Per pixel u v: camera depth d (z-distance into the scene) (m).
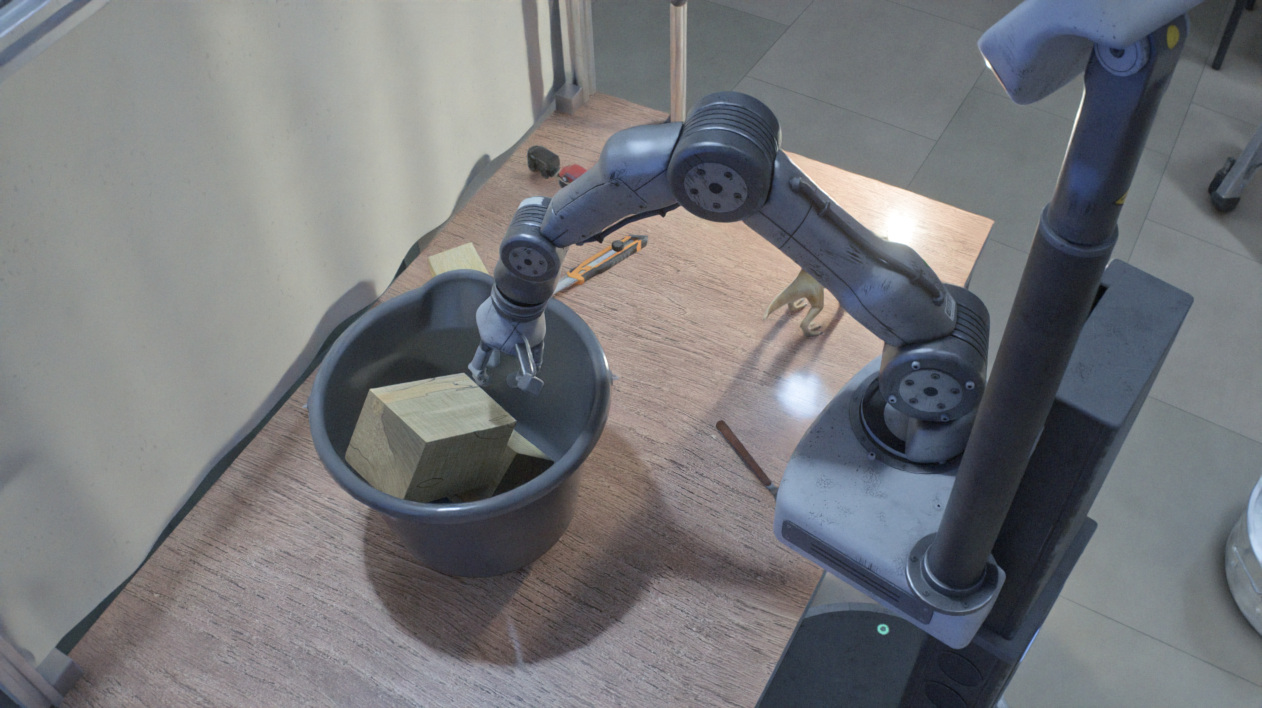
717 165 0.939
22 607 1.278
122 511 1.368
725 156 0.931
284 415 1.580
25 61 0.956
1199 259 2.798
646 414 1.571
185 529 1.462
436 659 1.344
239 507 1.483
